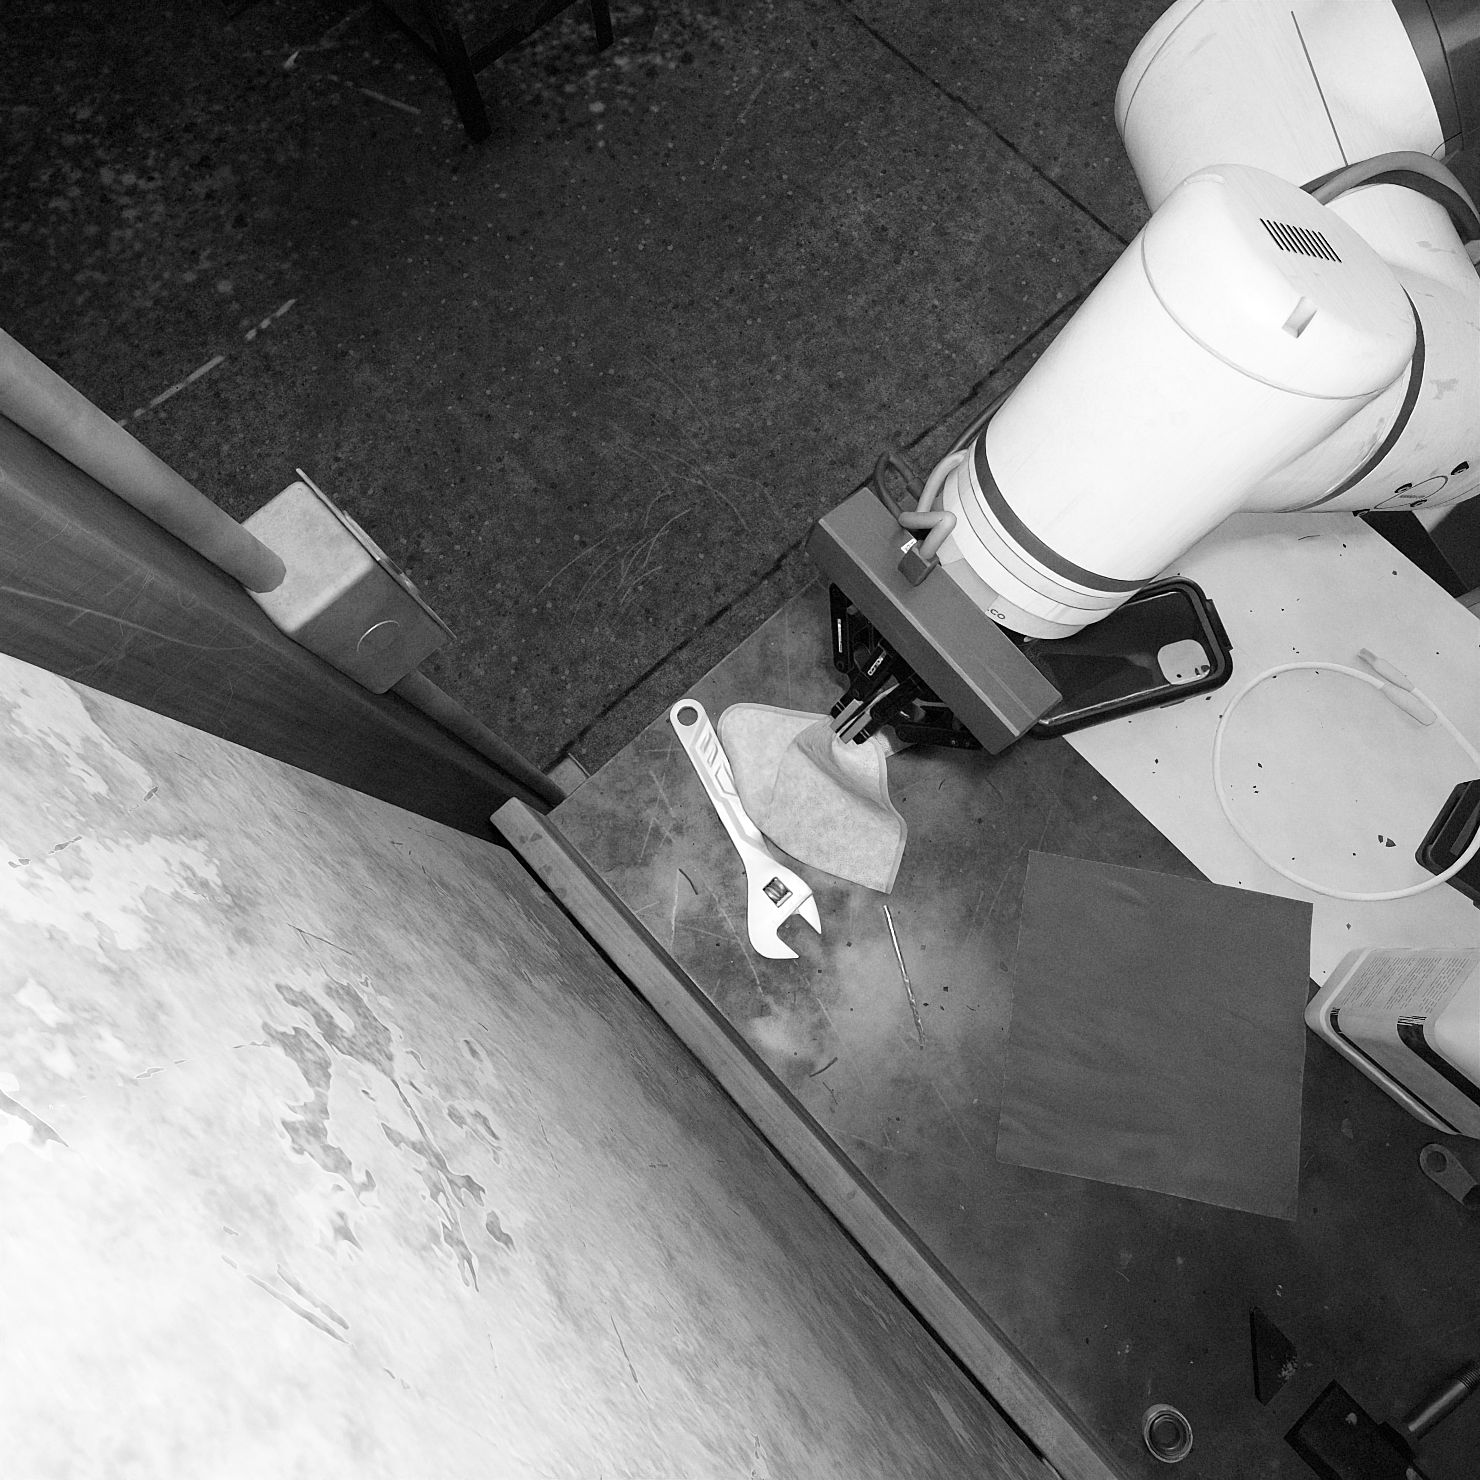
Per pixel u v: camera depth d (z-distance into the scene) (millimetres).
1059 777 706
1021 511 380
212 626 315
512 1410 136
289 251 1815
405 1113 180
